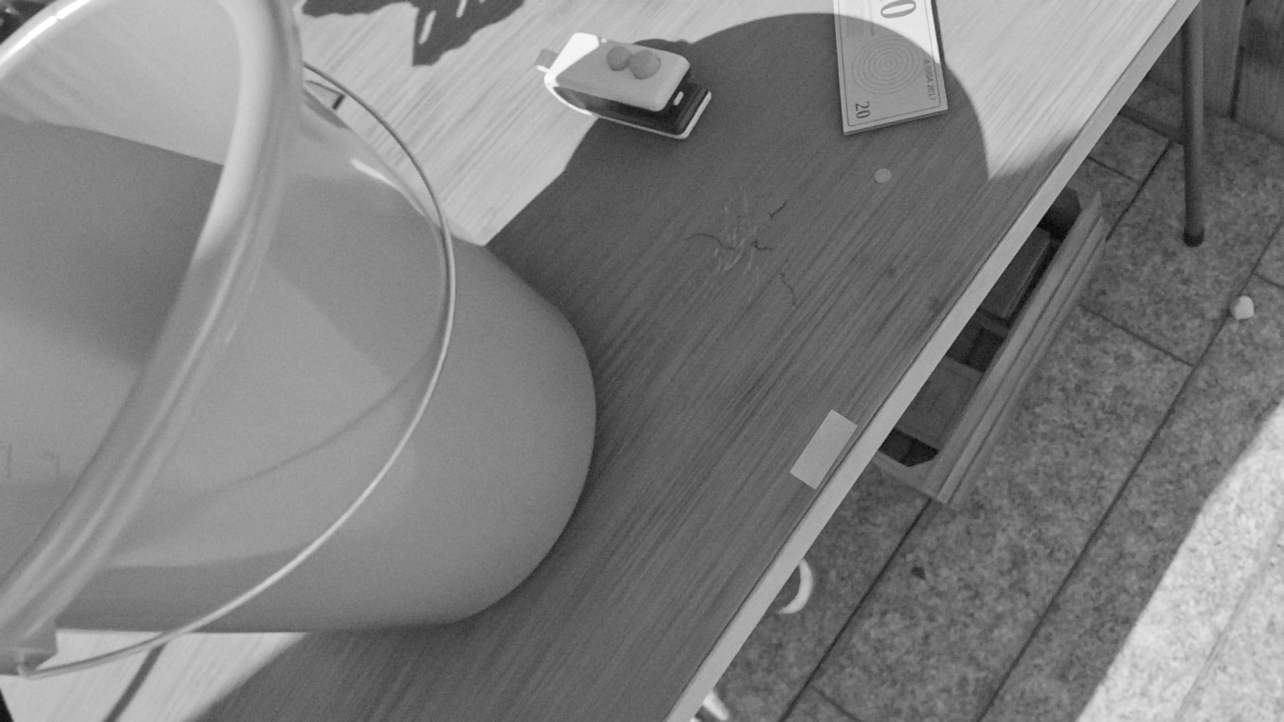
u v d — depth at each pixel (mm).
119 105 282
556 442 390
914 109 519
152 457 171
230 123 319
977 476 1145
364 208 274
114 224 303
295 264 232
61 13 244
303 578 259
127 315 316
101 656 171
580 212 502
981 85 532
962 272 477
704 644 393
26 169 260
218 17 261
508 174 516
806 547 435
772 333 464
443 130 535
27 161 259
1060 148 510
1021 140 513
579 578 406
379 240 279
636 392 450
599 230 496
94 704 361
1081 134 514
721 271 481
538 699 379
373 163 297
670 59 495
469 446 324
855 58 538
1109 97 526
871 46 542
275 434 226
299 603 266
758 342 462
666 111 496
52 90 257
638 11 572
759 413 444
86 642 377
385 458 277
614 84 489
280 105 216
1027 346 1106
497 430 343
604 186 509
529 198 508
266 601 250
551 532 397
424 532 308
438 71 559
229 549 221
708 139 521
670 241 491
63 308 285
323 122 268
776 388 450
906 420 1160
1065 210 1205
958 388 1178
